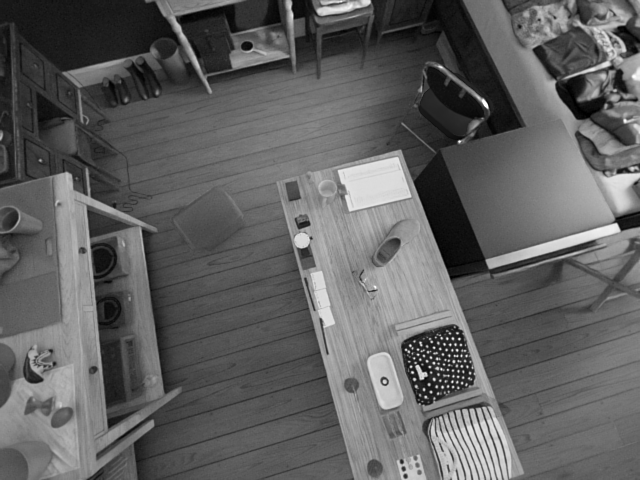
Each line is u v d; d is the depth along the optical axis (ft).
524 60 4.951
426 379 3.153
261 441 5.365
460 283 6.000
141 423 5.452
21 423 3.224
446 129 5.276
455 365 3.163
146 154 6.748
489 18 5.406
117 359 5.063
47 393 3.293
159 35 6.539
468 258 3.722
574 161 3.650
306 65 7.282
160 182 6.582
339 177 3.866
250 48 6.655
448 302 3.489
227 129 6.881
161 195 6.509
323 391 5.551
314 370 5.639
